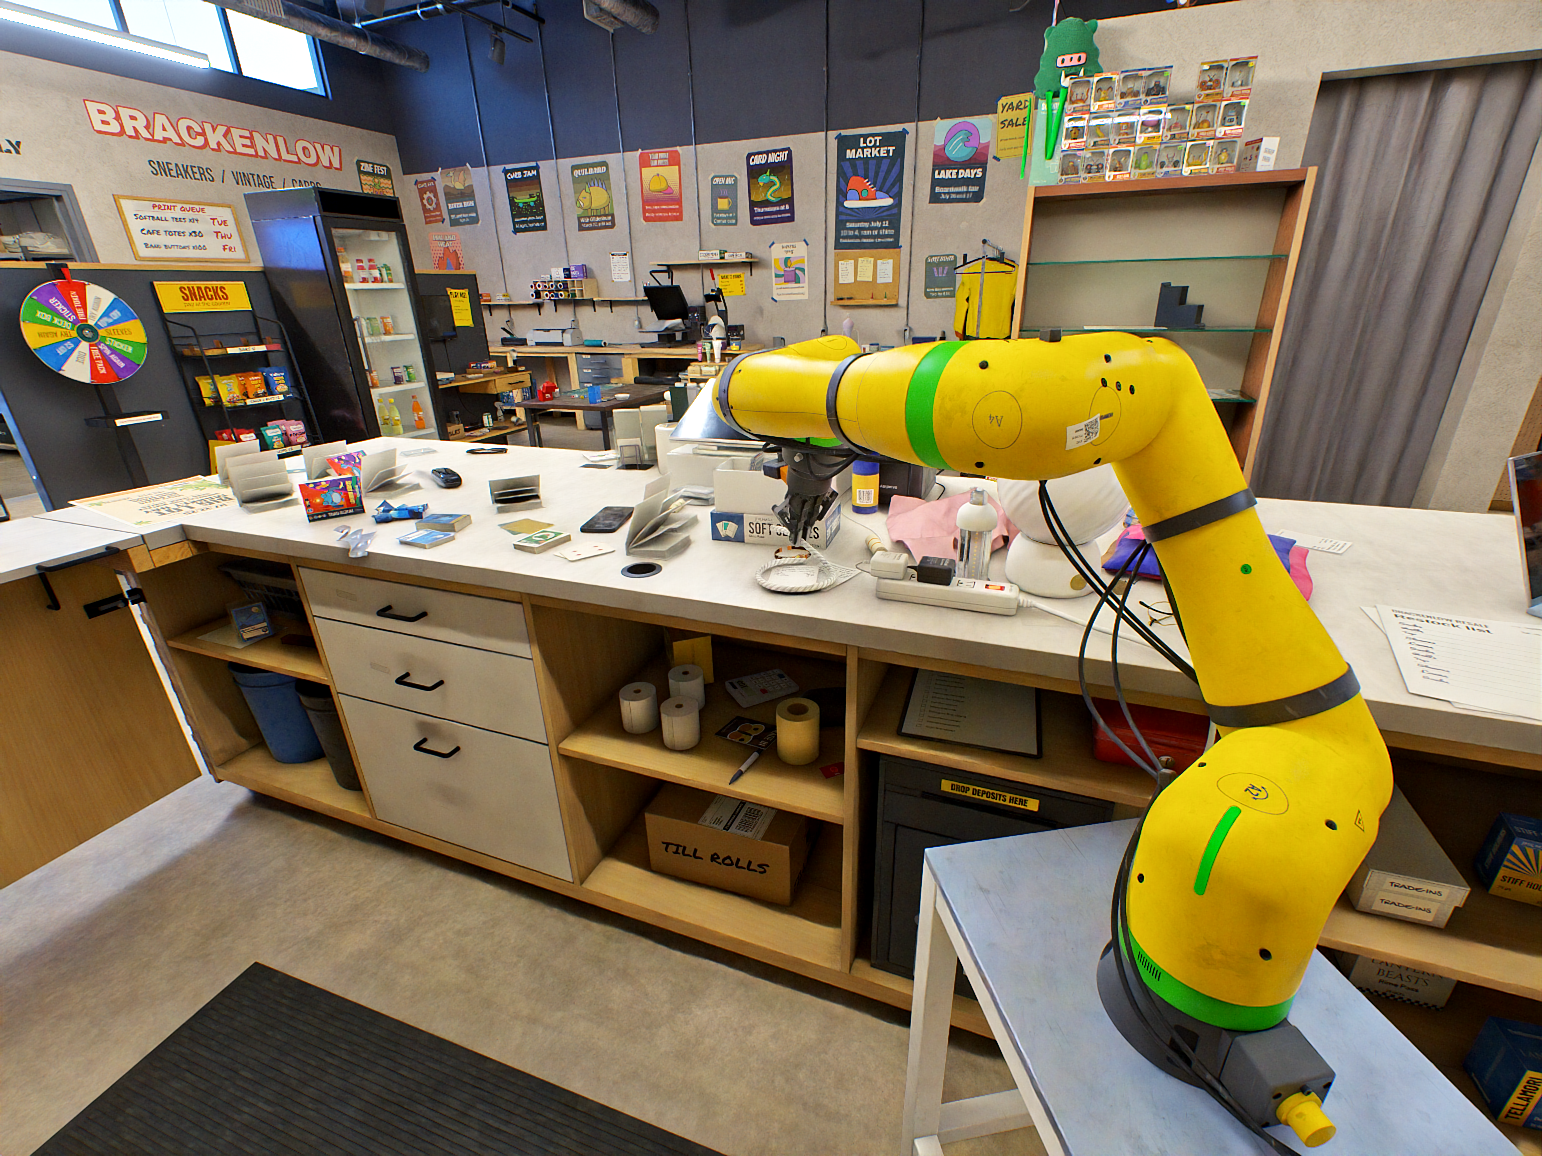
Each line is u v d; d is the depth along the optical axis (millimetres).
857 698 1097
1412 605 1016
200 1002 1439
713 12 6043
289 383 4347
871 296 6382
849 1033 1351
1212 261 3814
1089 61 3556
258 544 1451
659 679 1637
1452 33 3194
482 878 1729
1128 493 714
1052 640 940
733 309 6965
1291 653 632
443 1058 1318
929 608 1041
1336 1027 626
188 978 1491
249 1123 1221
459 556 1292
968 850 831
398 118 7525
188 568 1846
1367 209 3744
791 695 1560
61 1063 1329
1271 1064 532
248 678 1850
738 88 6196
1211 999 557
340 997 1440
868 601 1069
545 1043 1345
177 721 1887
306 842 1857
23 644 1577
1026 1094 616
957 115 5678
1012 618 1004
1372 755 618
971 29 5435
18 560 1323
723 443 1571
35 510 4927
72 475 3596
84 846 1861
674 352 6597
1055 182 3795
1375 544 1249
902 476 1488
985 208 5850
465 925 1601
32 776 1619
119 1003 1441
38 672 1607
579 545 1329
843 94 5917
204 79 5924
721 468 1329
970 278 5562
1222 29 3467
